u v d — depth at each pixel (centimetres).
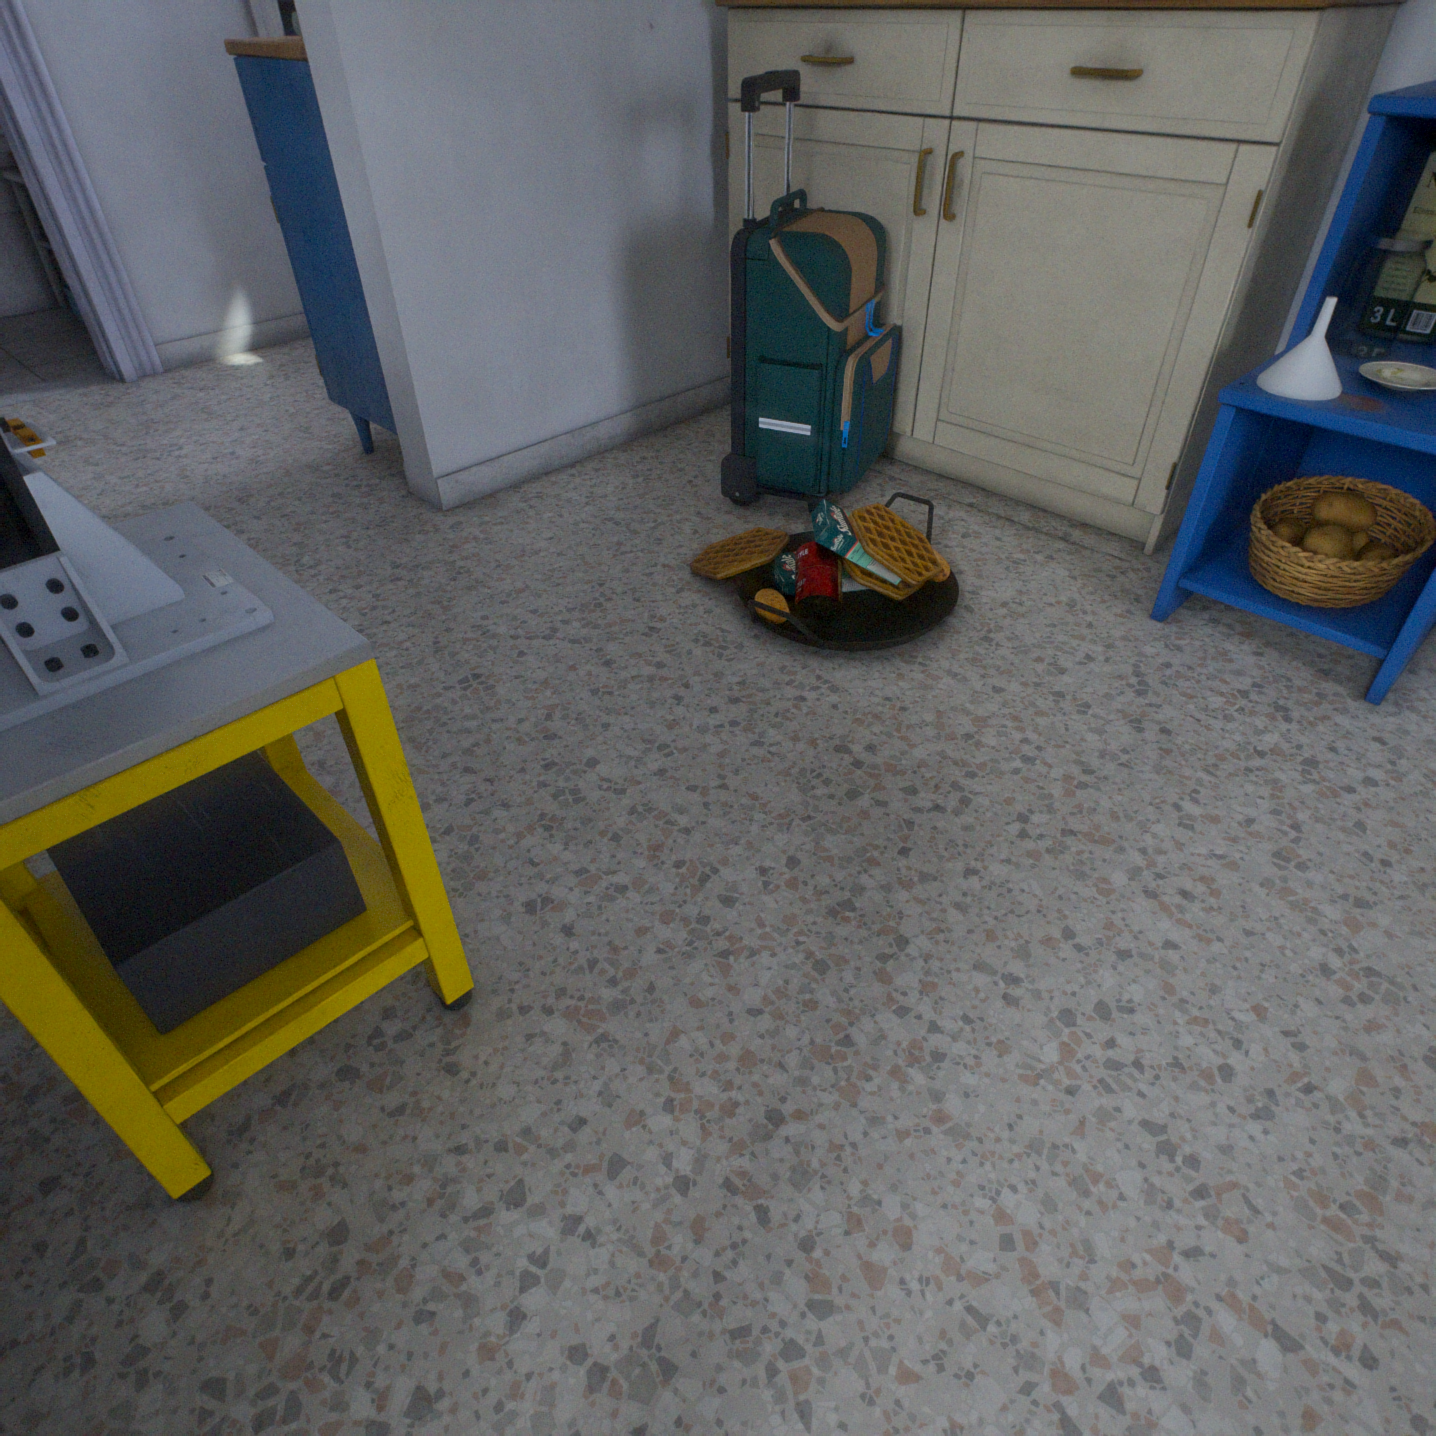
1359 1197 83.2
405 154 159.5
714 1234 81.4
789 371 169.0
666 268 210.2
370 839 100.9
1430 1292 77.1
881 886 112.5
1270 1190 83.7
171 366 270.9
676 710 140.3
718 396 239.0
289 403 247.2
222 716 65.2
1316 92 133.9
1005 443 184.8
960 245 172.8
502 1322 76.2
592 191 188.3
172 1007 79.9
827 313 162.3
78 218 240.8
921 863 115.3
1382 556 144.1
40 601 66.8
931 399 192.2
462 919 109.3
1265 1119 88.9
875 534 154.4
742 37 184.8
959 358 183.7
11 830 58.6
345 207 166.7
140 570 71.2
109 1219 83.0
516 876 114.4
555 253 188.5
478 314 182.3
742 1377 73.0
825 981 101.9
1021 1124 88.8
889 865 115.1
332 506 197.4
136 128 242.1
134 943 76.1
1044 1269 78.8
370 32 147.7
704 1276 78.7
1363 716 137.2
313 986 85.0
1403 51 144.7
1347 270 144.3
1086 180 152.8
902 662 149.5
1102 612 160.6
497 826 121.3
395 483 206.2
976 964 103.4
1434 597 127.3
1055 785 126.2
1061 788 125.7
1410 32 143.2
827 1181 84.8
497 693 144.2
